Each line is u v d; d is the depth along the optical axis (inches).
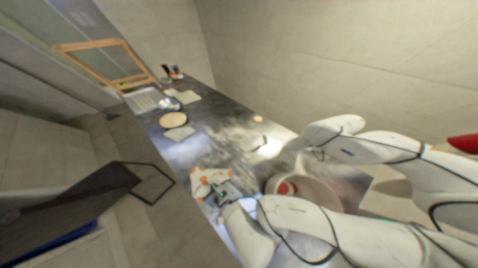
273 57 35.39
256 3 28.15
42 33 62.15
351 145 8.31
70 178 38.72
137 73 72.73
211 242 35.19
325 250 12.66
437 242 5.01
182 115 25.07
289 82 38.00
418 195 7.48
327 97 33.17
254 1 28.12
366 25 19.72
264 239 6.95
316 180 13.33
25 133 39.55
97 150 56.19
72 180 38.68
